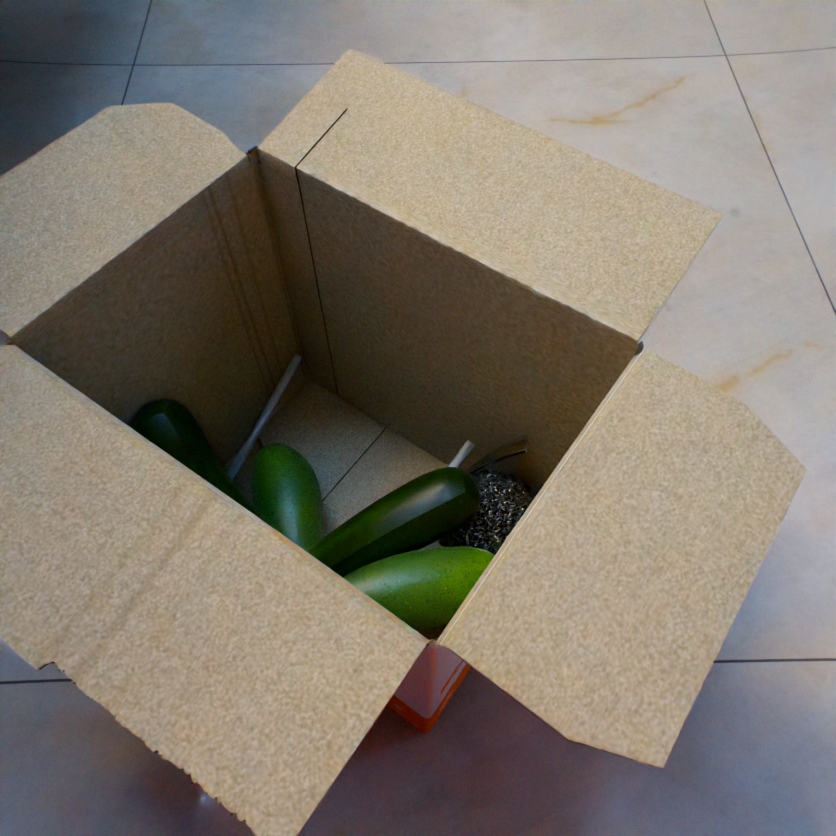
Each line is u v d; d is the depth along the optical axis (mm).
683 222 393
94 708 518
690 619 298
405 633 288
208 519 314
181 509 317
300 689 278
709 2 1014
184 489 321
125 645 289
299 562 302
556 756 502
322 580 298
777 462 338
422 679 351
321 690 278
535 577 301
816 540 588
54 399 347
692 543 314
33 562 306
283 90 910
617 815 483
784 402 660
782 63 937
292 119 451
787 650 541
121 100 897
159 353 472
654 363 360
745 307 720
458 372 498
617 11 1006
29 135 860
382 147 436
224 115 883
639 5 1013
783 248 764
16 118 876
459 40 969
